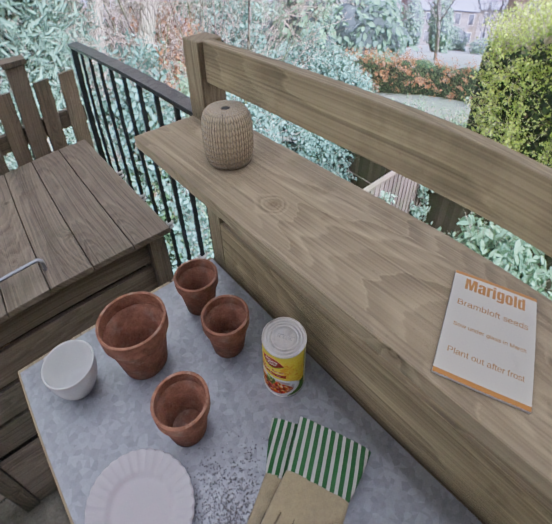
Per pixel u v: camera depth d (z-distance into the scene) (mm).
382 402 578
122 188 1254
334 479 522
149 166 3842
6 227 1128
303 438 565
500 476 430
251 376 670
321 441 560
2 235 1100
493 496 454
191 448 585
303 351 589
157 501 522
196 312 763
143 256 1154
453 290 359
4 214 1181
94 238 1069
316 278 381
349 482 517
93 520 491
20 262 1007
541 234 298
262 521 492
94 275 1070
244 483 546
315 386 652
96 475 555
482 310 340
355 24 20535
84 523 486
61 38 3092
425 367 305
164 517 507
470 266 386
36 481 1235
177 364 693
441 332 326
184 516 498
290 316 706
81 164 1387
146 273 1192
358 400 633
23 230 1112
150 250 1133
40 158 1447
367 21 19987
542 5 3867
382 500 520
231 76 560
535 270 3645
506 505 441
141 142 617
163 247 1151
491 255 3736
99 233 1084
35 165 1408
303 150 8173
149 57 3540
